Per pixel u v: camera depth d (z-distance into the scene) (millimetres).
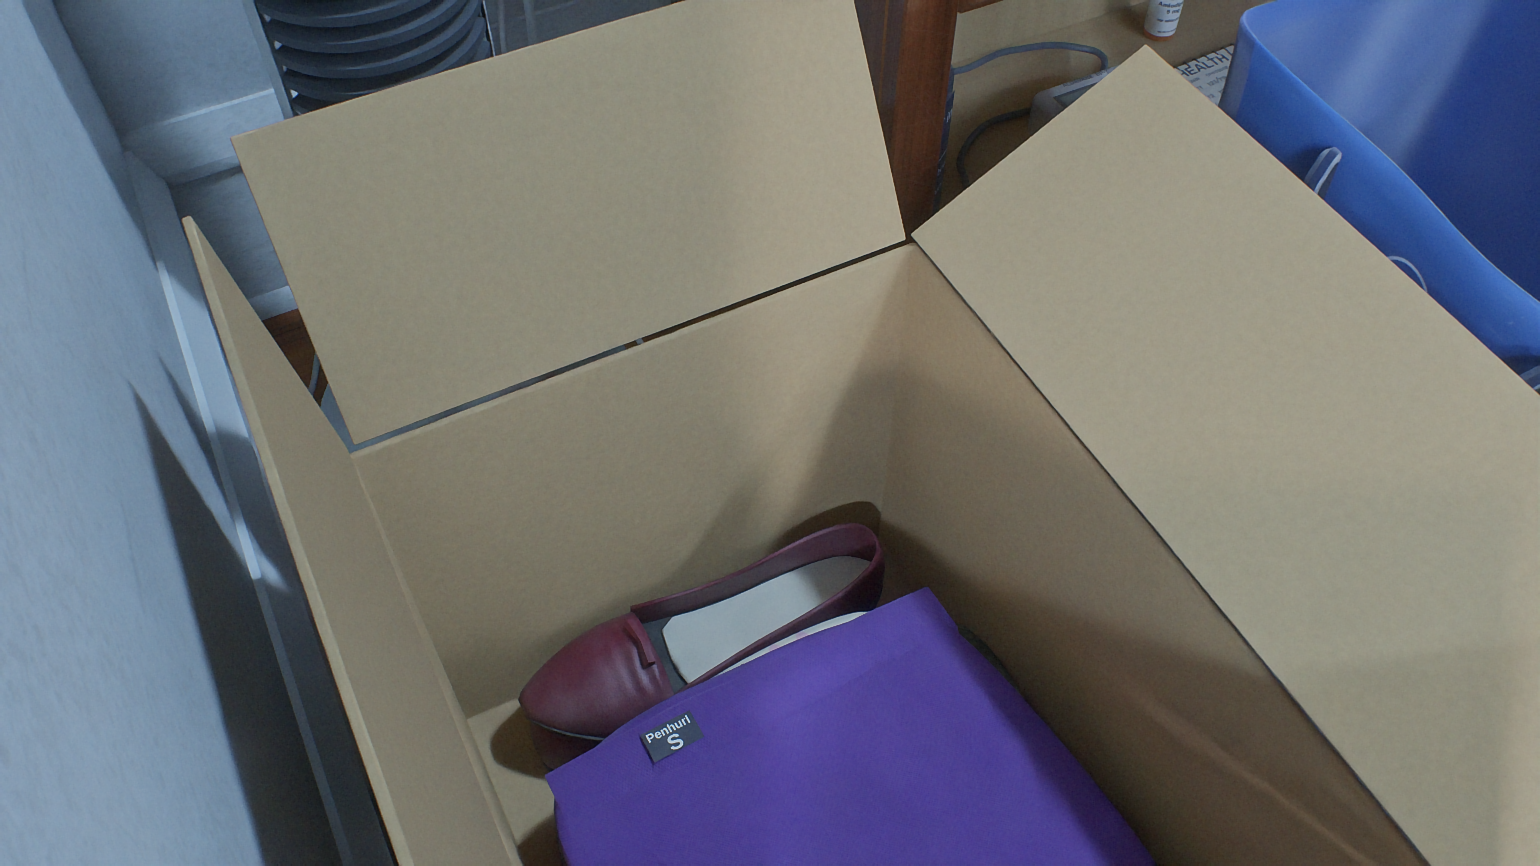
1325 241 610
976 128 1133
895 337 778
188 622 477
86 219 621
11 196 462
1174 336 627
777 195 680
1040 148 699
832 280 709
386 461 644
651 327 673
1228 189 642
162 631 427
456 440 658
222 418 788
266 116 970
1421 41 794
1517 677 510
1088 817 676
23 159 514
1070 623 716
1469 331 608
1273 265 618
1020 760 694
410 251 614
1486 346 601
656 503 785
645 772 687
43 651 293
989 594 806
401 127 597
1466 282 600
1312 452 578
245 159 574
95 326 531
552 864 804
